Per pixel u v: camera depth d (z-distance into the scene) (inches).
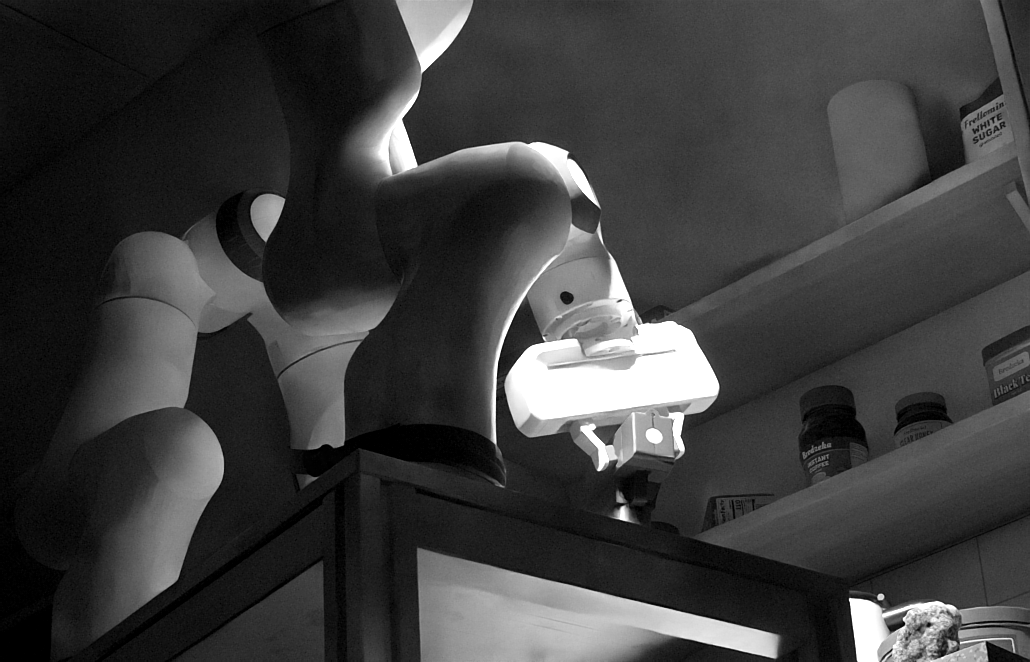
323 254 62.18
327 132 61.20
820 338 99.85
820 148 107.92
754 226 109.32
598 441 72.93
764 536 91.18
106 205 159.35
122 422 75.13
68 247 161.33
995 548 90.96
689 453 106.78
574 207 72.85
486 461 57.87
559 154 73.37
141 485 73.28
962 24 103.85
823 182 106.91
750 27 115.03
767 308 97.16
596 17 124.98
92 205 160.98
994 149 92.07
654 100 118.53
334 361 84.97
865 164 96.21
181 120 155.80
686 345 76.18
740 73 114.27
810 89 109.98
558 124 123.85
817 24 111.34
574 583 48.97
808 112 109.48
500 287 60.49
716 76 115.57
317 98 61.03
